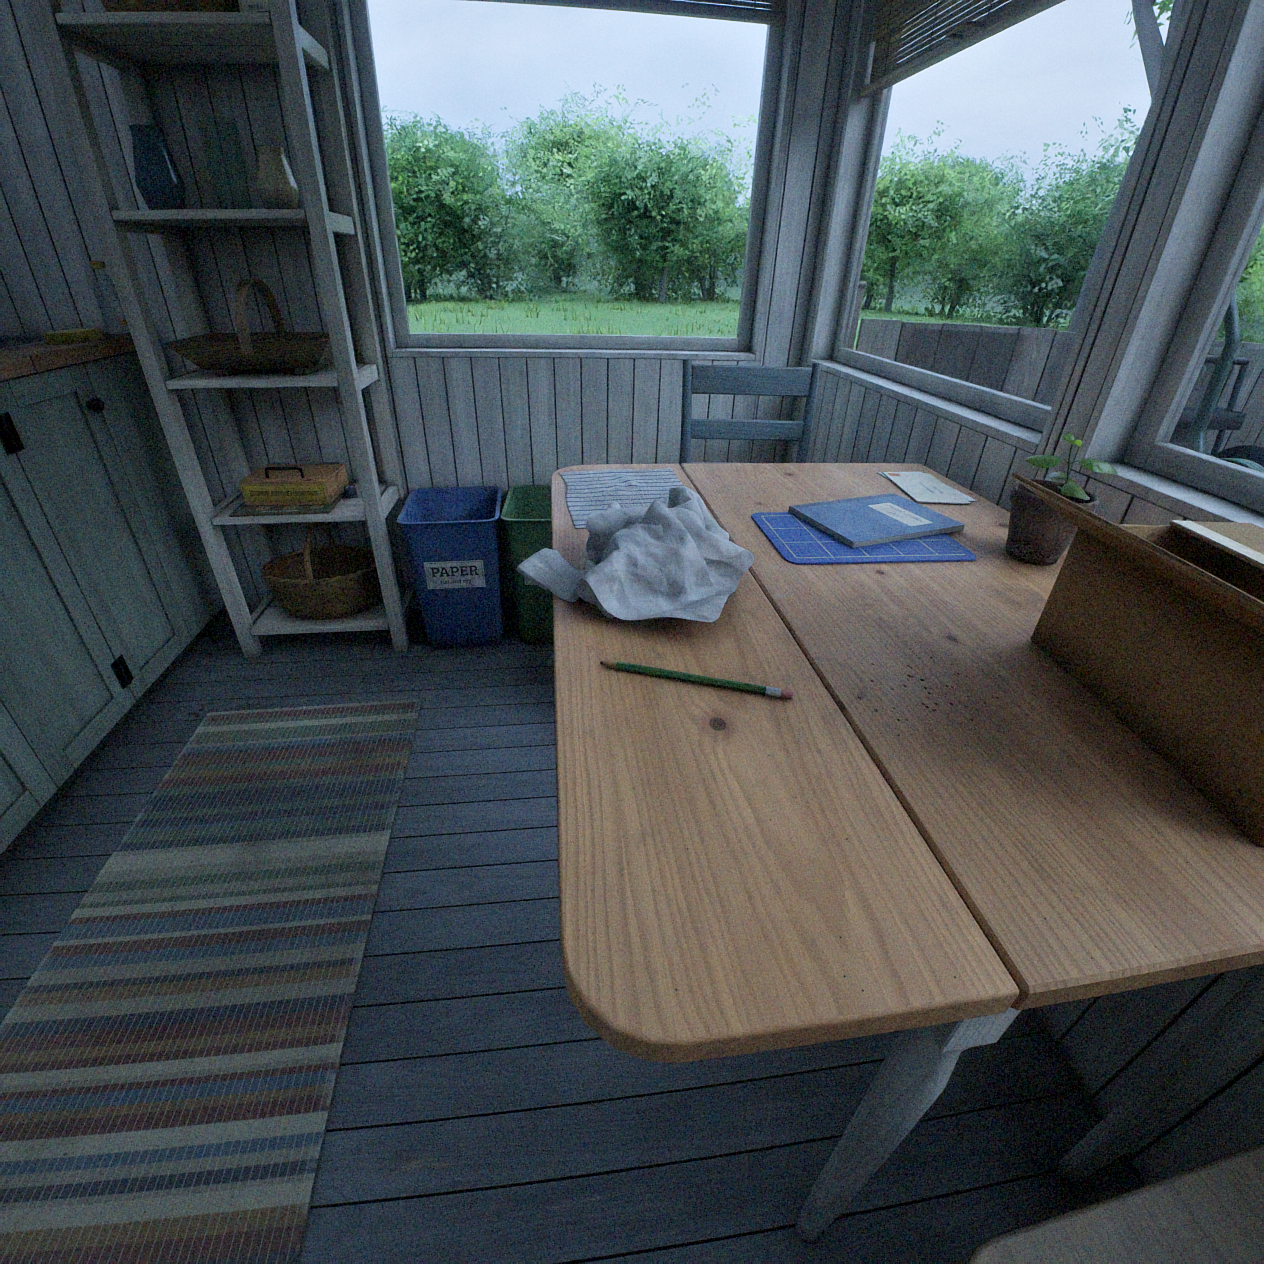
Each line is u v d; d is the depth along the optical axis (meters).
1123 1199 0.446
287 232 1.532
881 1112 0.516
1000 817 0.408
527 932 1.104
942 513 0.939
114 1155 0.779
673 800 0.416
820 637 0.606
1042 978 0.311
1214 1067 0.592
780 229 1.675
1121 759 0.460
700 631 0.610
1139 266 0.759
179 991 0.976
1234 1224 0.429
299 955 1.042
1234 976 0.674
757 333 1.820
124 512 1.473
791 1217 0.762
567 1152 0.819
